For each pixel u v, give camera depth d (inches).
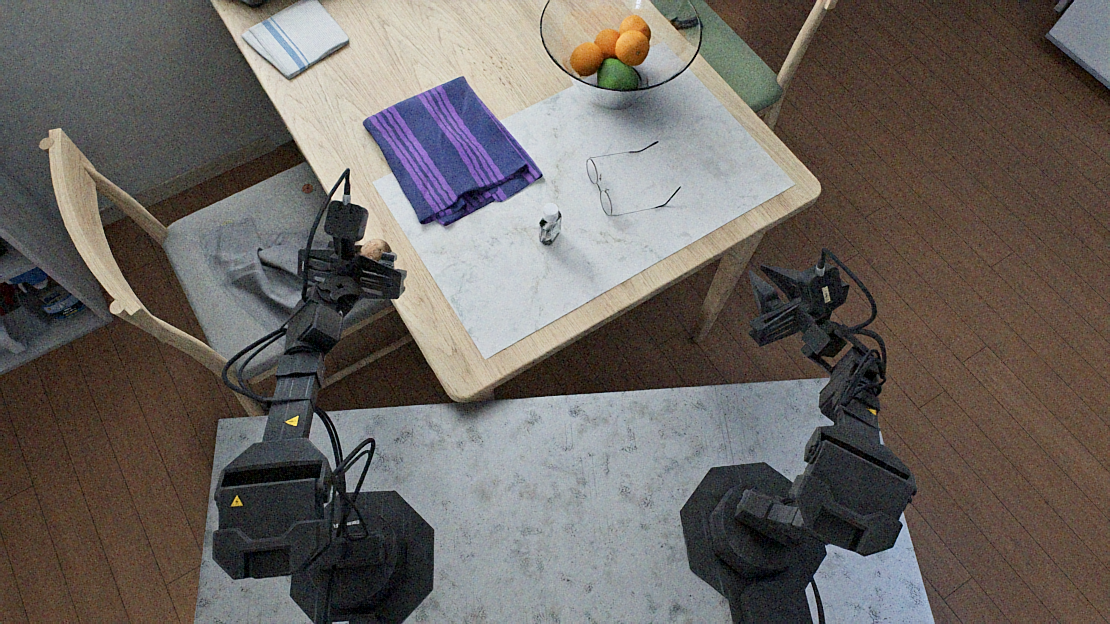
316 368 33.26
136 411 73.25
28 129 68.95
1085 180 86.42
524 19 58.79
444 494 45.53
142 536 68.22
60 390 74.08
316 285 37.23
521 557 44.01
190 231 61.75
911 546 44.58
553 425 47.48
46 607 65.61
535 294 48.38
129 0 64.65
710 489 45.51
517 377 75.23
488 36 57.97
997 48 94.98
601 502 45.44
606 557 44.07
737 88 69.04
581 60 53.07
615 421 47.64
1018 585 67.37
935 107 90.80
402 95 55.36
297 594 42.67
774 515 36.54
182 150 80.18
